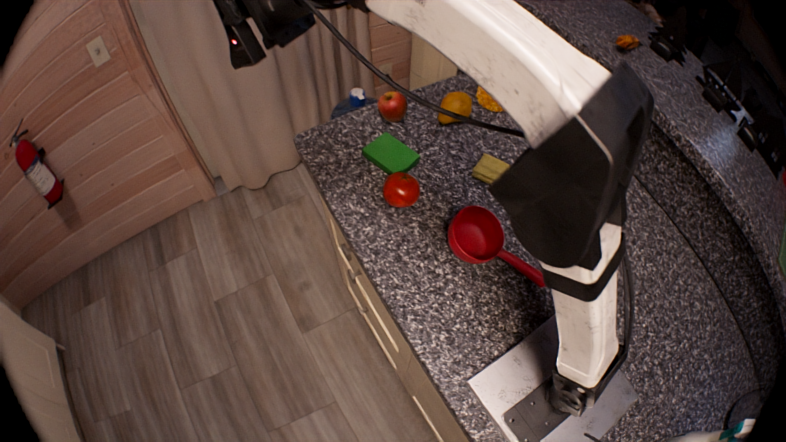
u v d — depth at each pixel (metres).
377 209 0.669
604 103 0.180
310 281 1.558
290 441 1.205
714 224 0.550
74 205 1.272
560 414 0.454
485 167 0.702
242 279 1.554
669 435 0.429
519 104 0.221
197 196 1.729
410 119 0.789
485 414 0.486
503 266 0.612
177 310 1.462
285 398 1.296
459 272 0.607
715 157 0.502
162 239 1.649
